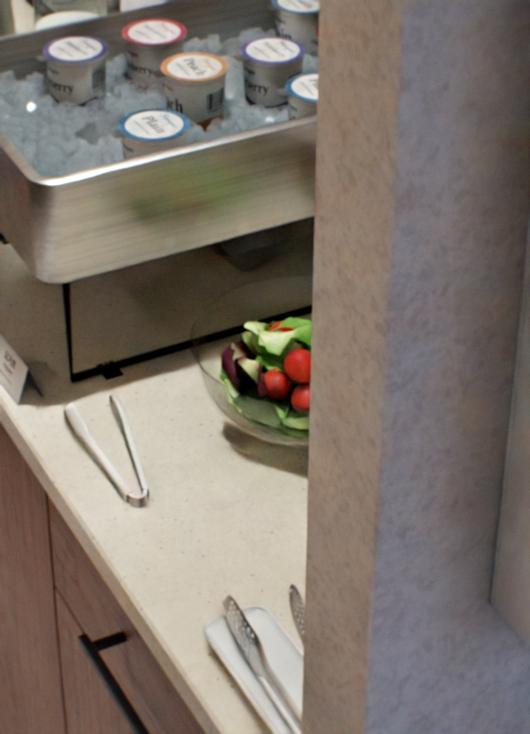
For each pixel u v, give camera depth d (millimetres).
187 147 1570
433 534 983
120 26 1830
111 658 1600
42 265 1566
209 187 1599
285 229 1810
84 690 1718
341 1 843
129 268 1831
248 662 1338
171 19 1856
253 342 1585
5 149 1571
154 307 1768
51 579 1724
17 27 2359
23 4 2427
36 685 1903
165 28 1800
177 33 1789
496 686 1084
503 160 868
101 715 1683
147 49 1770
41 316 1753
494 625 1052
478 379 938
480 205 876
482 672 1070
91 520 1488
